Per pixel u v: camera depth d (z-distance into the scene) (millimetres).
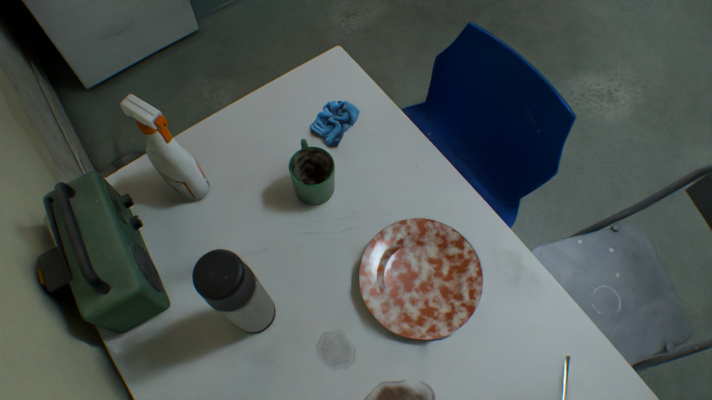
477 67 1109
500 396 787
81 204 733
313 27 2056
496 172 1231
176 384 769
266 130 979
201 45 1991
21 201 851
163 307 785
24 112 1253
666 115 1965
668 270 1669
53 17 1487
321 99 1016
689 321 1592
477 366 806
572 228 1721
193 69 1936
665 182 1824
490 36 1023
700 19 2247
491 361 811
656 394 1485
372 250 865
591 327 842
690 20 2236
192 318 816
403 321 817
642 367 1127
